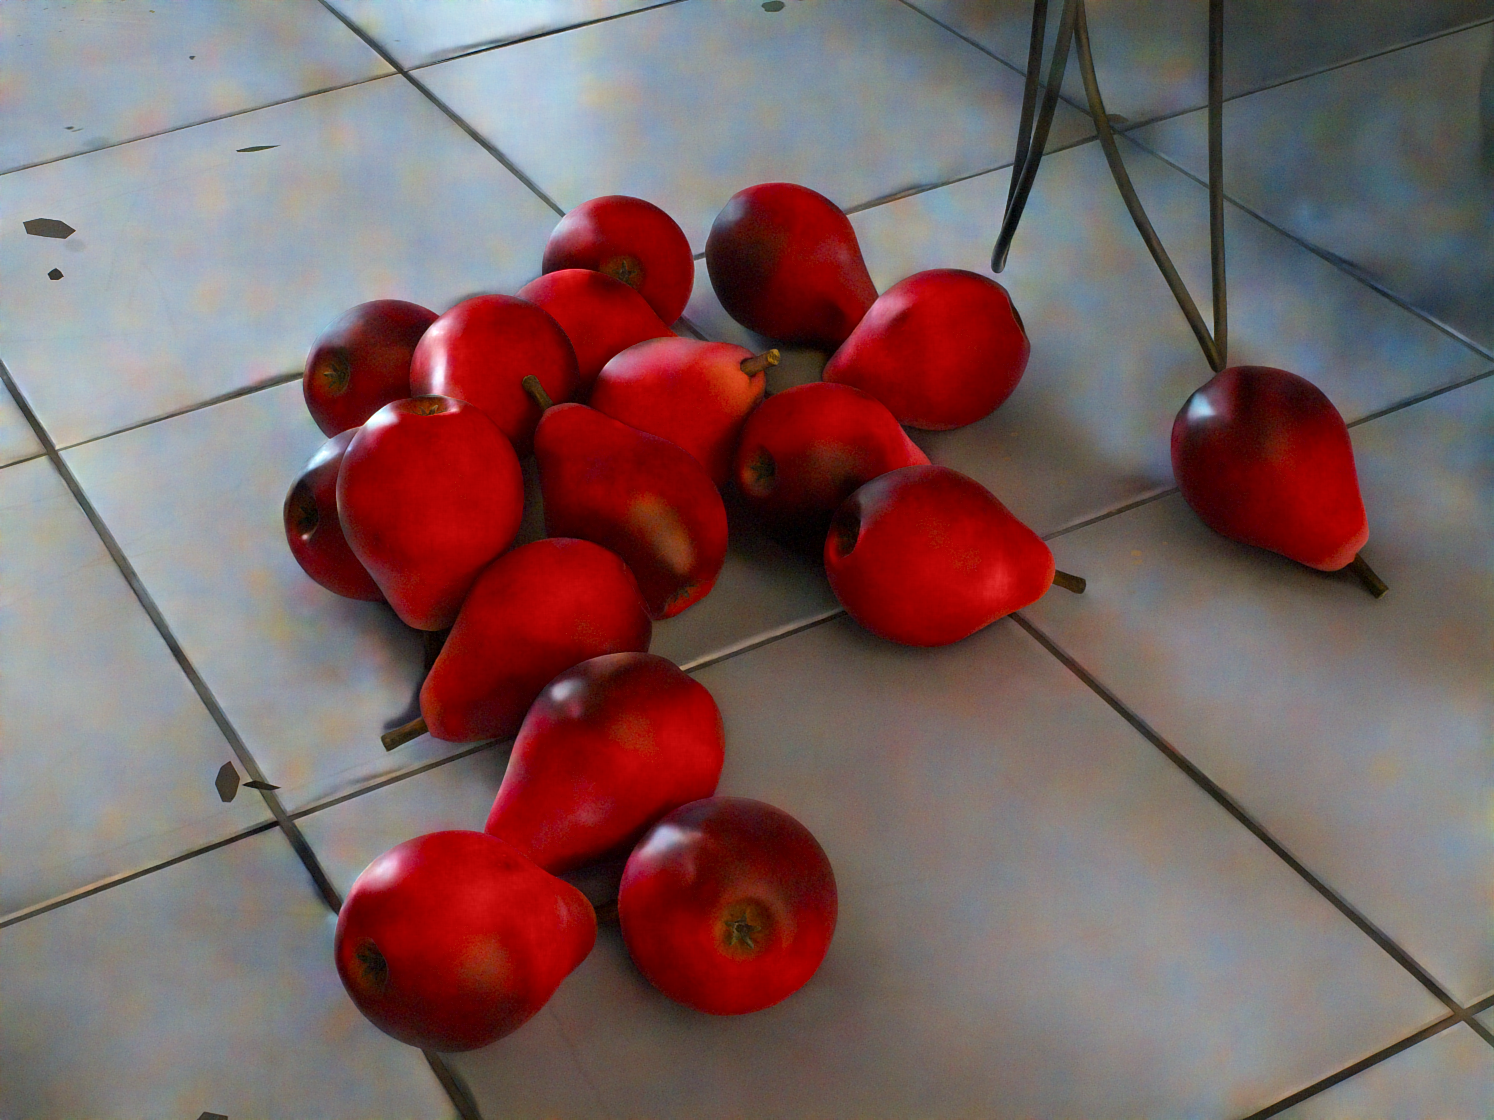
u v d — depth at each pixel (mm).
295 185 1502
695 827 890
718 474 1167
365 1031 924
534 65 1633
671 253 1283
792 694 1079
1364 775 1021
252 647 1122
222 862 1004
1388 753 1032
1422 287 1349
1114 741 1045
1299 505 1109
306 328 1359
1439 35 1621
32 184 1517
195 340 1352
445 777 1043
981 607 1065
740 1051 909
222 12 1727
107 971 955
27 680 1108
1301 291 1350
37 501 1228
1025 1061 899
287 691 1095
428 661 1097
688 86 1597
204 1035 926
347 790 1038
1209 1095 883
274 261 1424
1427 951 937
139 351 1345
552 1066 906
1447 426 1234
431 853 880
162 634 1135
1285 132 1510
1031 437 1240
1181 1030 909
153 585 1165
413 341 1199
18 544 1197
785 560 1162
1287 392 1118
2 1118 896
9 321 1378
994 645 1102
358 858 1003
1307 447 1108
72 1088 906
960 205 1448
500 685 1022
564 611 1015
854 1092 890
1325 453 1111
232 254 1433
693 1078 899
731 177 1489
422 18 1705
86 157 1546
